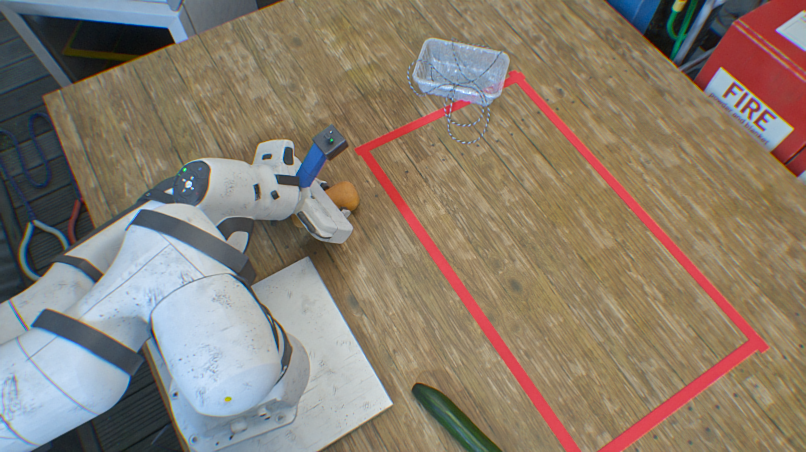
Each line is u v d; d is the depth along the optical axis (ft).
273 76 4.020
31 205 6.864
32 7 4.558
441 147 3.743
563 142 3.767
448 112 3.877
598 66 4.081
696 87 3.995
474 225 3.474
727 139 3.786
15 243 6.630
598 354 3.107
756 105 4.712
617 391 3.015
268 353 1.863
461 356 3.098
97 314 1.816
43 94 7.668
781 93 4.470
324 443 2.833
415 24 4.266
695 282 3.307
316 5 4.354
